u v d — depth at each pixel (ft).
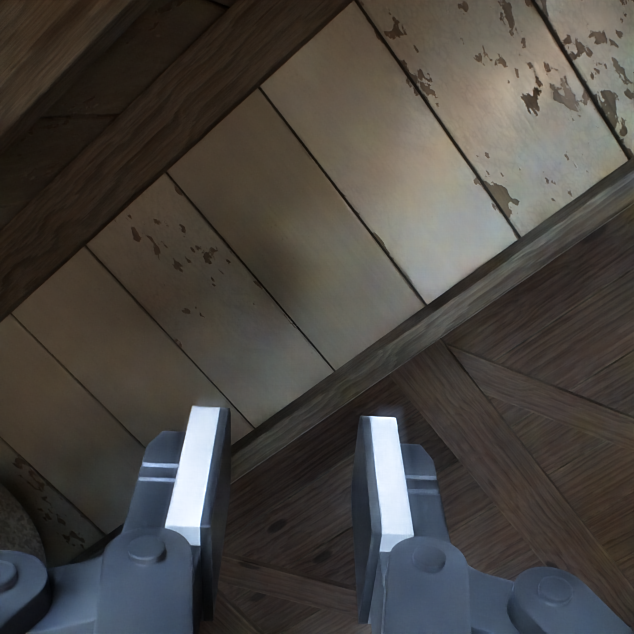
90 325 4.186
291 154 3.716
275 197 3.813
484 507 5.250
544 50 3.452
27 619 0.332
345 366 4.111
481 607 0.384
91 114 3.292
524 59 3.473
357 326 4.093
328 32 3.469
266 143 3.700
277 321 4.109
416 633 0.343
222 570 5.552
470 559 5.453
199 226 3.903
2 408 4.458
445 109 3.588
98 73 2.931
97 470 4.611
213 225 3.896
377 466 0.443
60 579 0.362
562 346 4.692
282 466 5.202
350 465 5.165
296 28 3.351
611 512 5.205
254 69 3.436
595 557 5.295
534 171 3.688
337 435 5.068
